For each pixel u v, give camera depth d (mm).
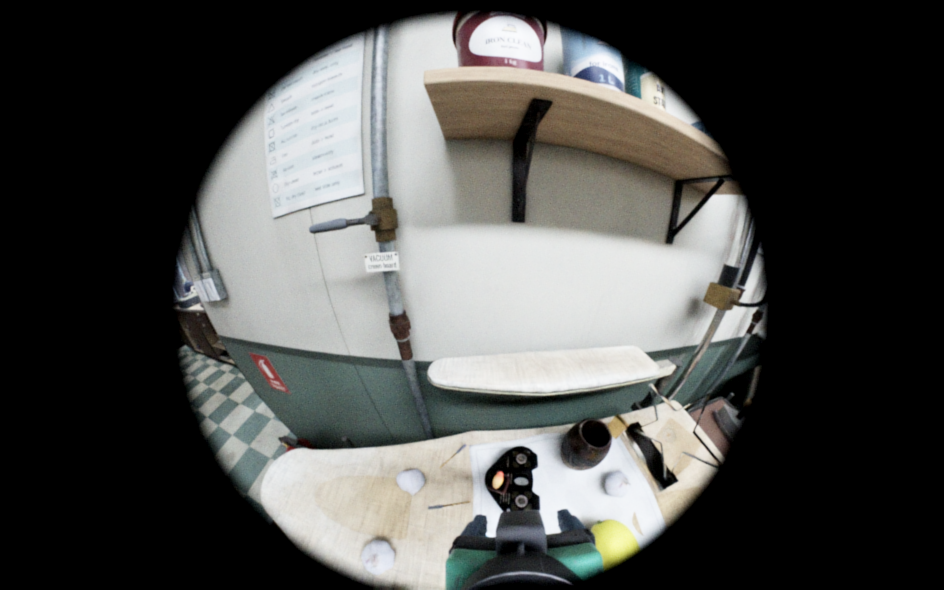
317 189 277
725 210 240
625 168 250
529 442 342
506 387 301
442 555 156
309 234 322
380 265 279
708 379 542
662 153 170
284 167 248
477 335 422
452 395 519
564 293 372
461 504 233
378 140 205
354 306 398
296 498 186
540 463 296
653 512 154
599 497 212
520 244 332
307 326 430
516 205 296
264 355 508
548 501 226
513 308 390
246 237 313
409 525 194
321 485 223
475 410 551
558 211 301
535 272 354
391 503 224
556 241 326
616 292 365
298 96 181
